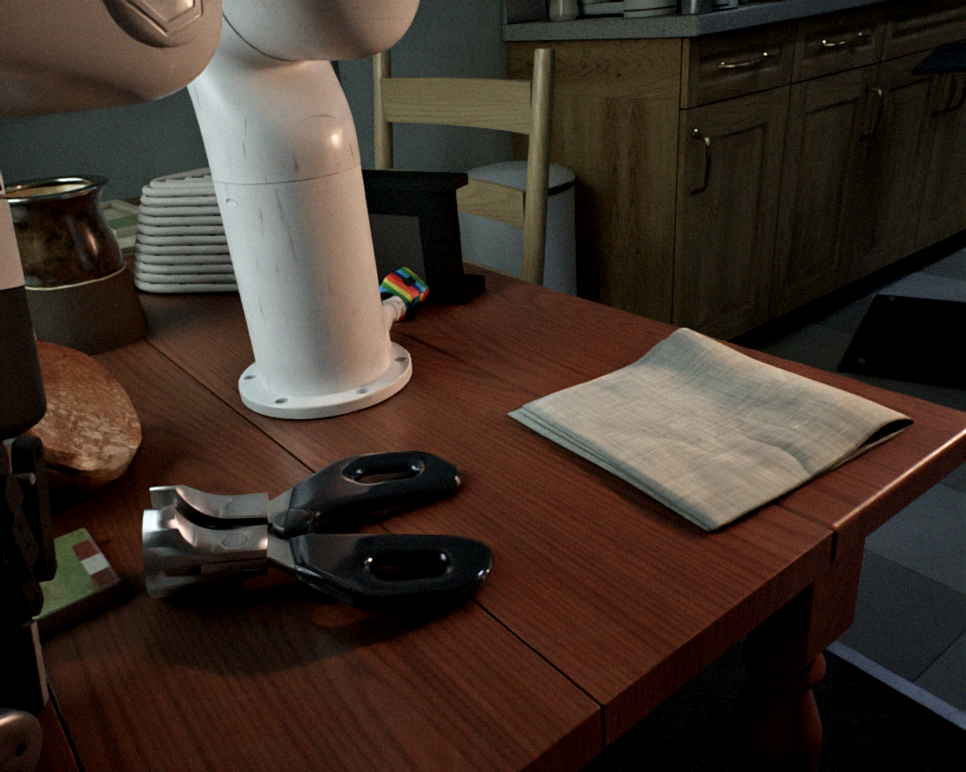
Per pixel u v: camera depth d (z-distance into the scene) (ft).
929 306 8.228
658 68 5.920
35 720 0.971
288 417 1.791
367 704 1.052
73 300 2.178
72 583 1.274
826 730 3.870
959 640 4.319
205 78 1.561
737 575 1.219
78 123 5.256
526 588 1.226
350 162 1.684
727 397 1.690
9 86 0.944
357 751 0.989
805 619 1.673
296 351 1.769
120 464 1.538
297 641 1.166
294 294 1.708
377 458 1.513
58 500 1.486
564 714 1.013
